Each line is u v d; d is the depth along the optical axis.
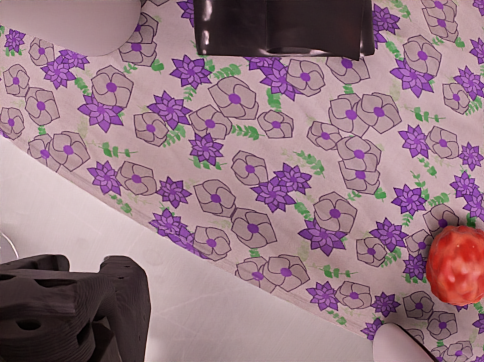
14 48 0.202
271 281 0.231
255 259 0.229
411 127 0.225
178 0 0.207
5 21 0.105
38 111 0.208
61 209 0.218
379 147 0.225
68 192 0.217
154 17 0.207
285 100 0.218
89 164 0.215
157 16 0.207
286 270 0.231
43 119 0.209
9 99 0.206
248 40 0.206
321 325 0.238
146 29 0.208
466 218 0.235
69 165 0.214
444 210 0.233
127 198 0.219
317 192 0.226
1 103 0.205
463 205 0.234
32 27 0.123
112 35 0.184
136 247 0.224
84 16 0.143
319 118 0.221
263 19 0.207
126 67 0.210
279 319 0.236
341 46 0.194
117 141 0.215
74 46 0.172
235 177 0.222
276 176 0.223
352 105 0.221
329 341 0.240
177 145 0.217
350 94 0.220
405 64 0.220
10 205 0.215
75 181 0.216
